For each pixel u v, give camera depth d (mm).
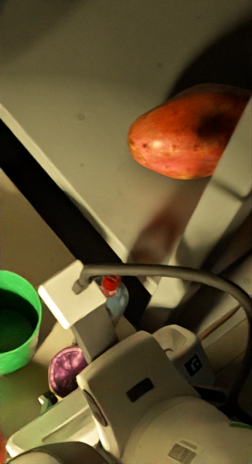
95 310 412
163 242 607
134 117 642
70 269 410
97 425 443
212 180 404
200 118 542
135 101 647
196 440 367
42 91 649
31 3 677
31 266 642
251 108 333
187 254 496
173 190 621
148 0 680
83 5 677
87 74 655
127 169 627
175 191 621
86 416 502
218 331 1408
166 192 620
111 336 427
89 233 1026
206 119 542
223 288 351
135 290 1002
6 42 664
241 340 1525
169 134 550
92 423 485
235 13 676
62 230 1027
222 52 663
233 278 1008
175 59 660
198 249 476
